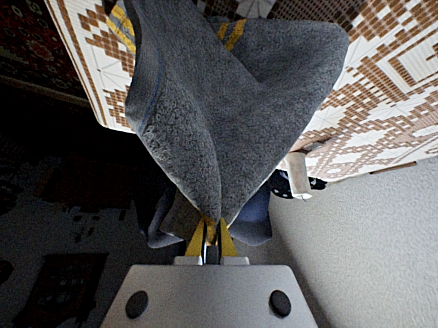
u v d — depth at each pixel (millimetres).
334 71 129
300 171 360
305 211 1144
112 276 1993
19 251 1737
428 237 629
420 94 215
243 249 1311
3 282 1588
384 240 741
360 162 431
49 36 797
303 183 347
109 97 236
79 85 1074
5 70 983
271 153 125
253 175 121
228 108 146
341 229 912
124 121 290
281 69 169
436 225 618
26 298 1636
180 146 70
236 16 142
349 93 218
